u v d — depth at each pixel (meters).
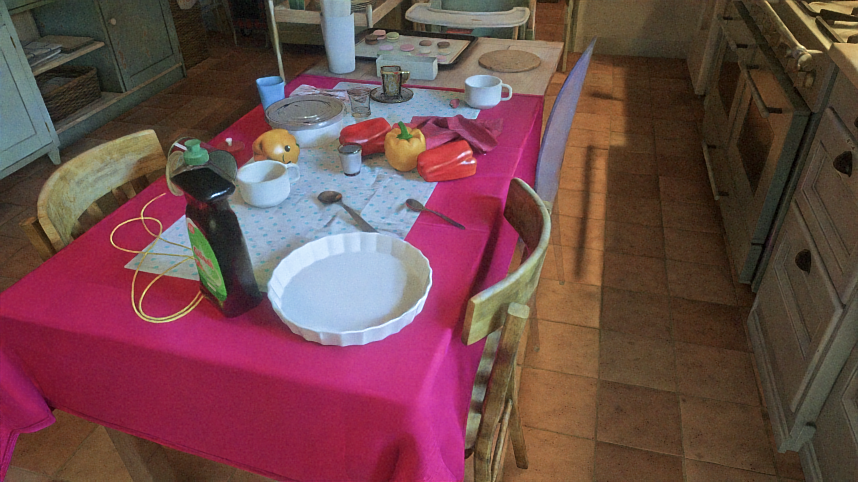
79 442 1.657
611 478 1.537
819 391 1.465
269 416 0.890
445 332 0.894
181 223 1.153
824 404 1.482
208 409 0.930
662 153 3.008
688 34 4.086
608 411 1.711
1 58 2.651
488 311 0.885
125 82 3.504
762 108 1.768
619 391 1.770
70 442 1.657
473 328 0.886
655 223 2.493
